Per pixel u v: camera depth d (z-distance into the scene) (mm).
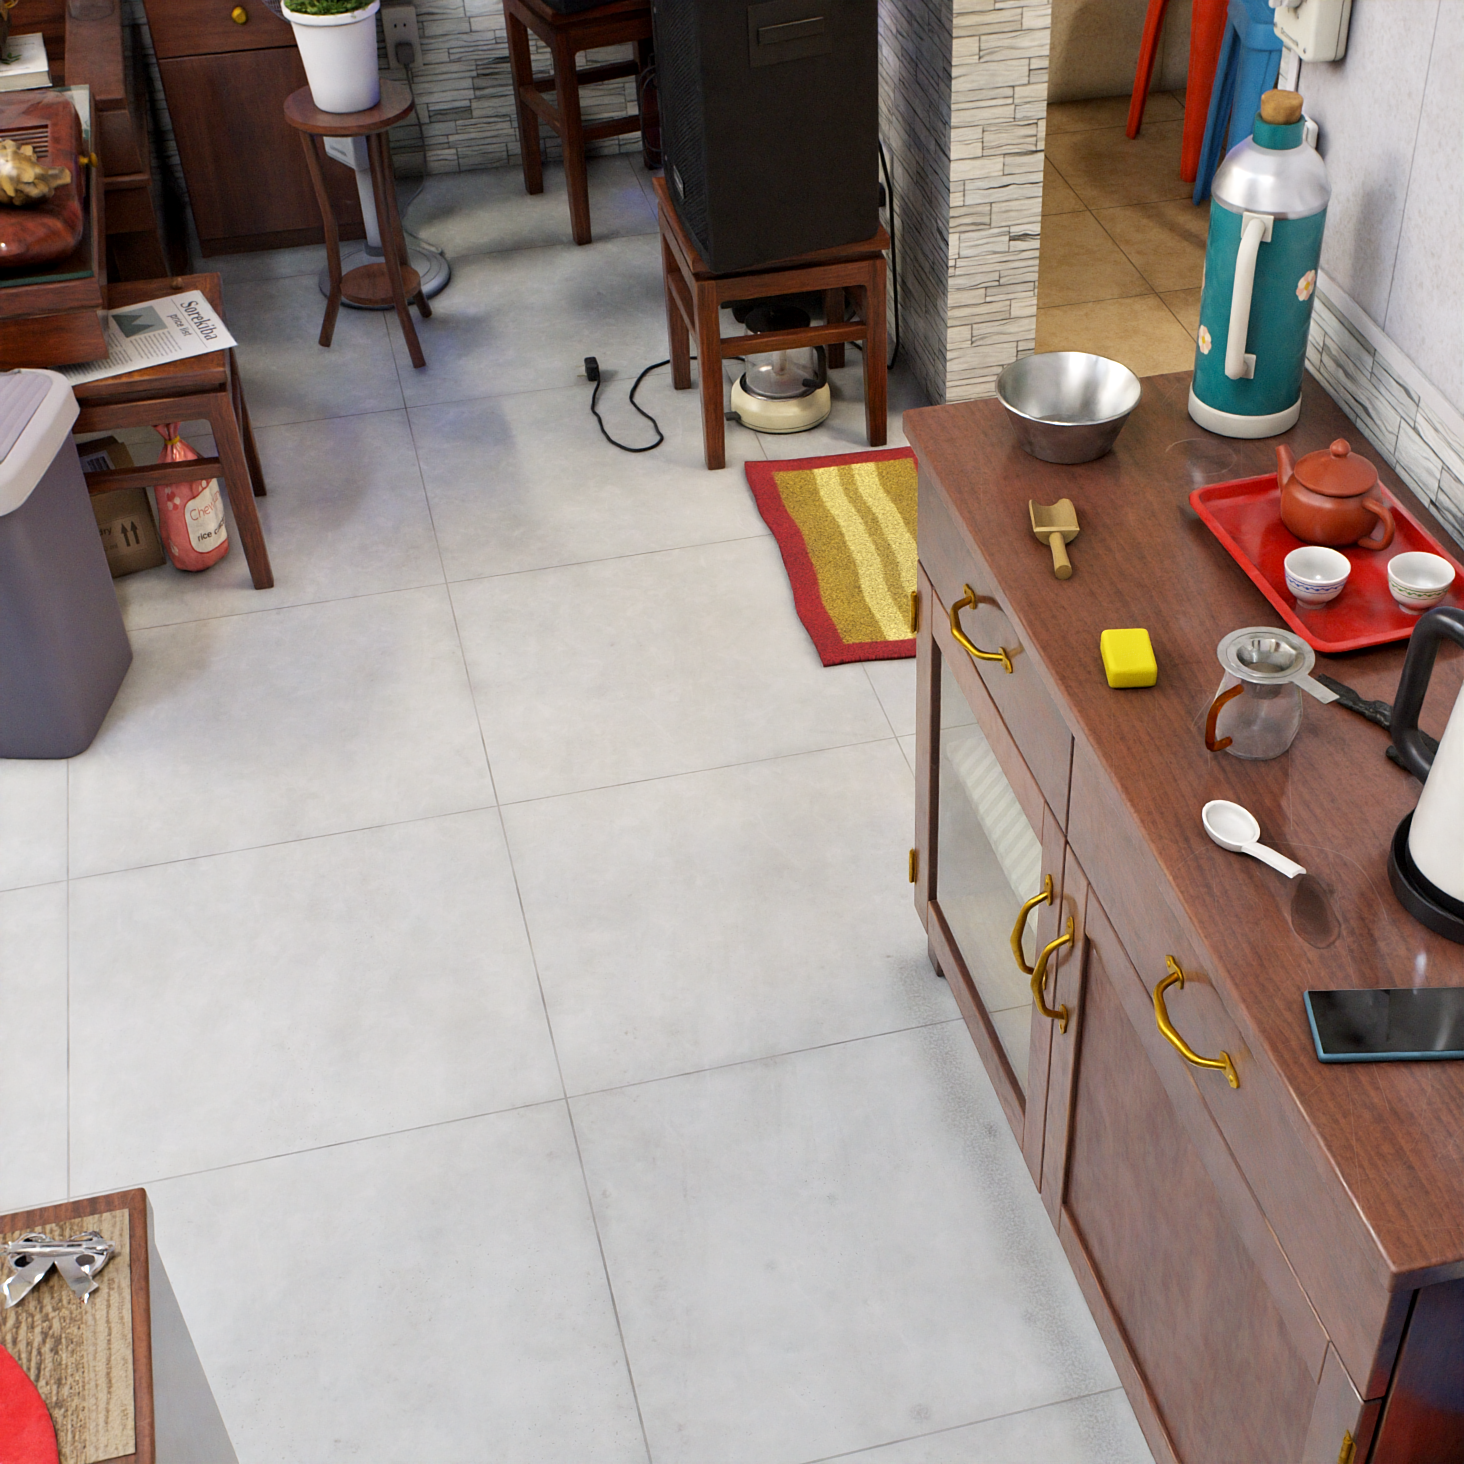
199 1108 2627
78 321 3092
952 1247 2472
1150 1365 2123
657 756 3140
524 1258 2458
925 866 2650
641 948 2839
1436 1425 1618
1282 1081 1568
